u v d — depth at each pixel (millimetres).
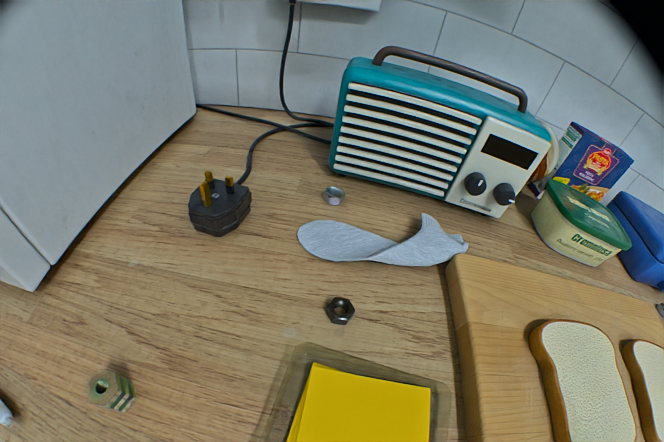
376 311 215
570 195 273
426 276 241
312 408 160
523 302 206
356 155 281
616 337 191
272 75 376
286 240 251
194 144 344
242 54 352
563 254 283
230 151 336
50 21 116
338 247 248
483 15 242
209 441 152
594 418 134
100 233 240
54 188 179
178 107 327
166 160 318
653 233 242
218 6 292
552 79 273
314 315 209
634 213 274
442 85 217
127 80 220
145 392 164
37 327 177
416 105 221
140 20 199
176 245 238
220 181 250
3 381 147
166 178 295
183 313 200
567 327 179
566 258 282
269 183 299
